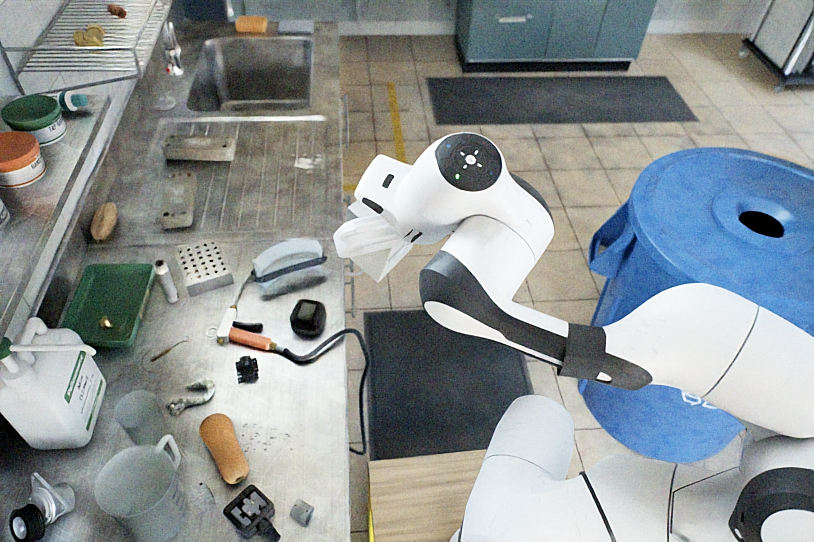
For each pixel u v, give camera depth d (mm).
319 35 2229
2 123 1046
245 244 1458
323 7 3979
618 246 1697
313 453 1092
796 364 547
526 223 649
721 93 3775
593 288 2593
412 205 683
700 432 1866
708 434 1875
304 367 1219
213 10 3290
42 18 1293
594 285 2606
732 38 4320
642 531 675
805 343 558
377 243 817
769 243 1535
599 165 3210
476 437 2085
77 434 1051
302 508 993
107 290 1339
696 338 570
